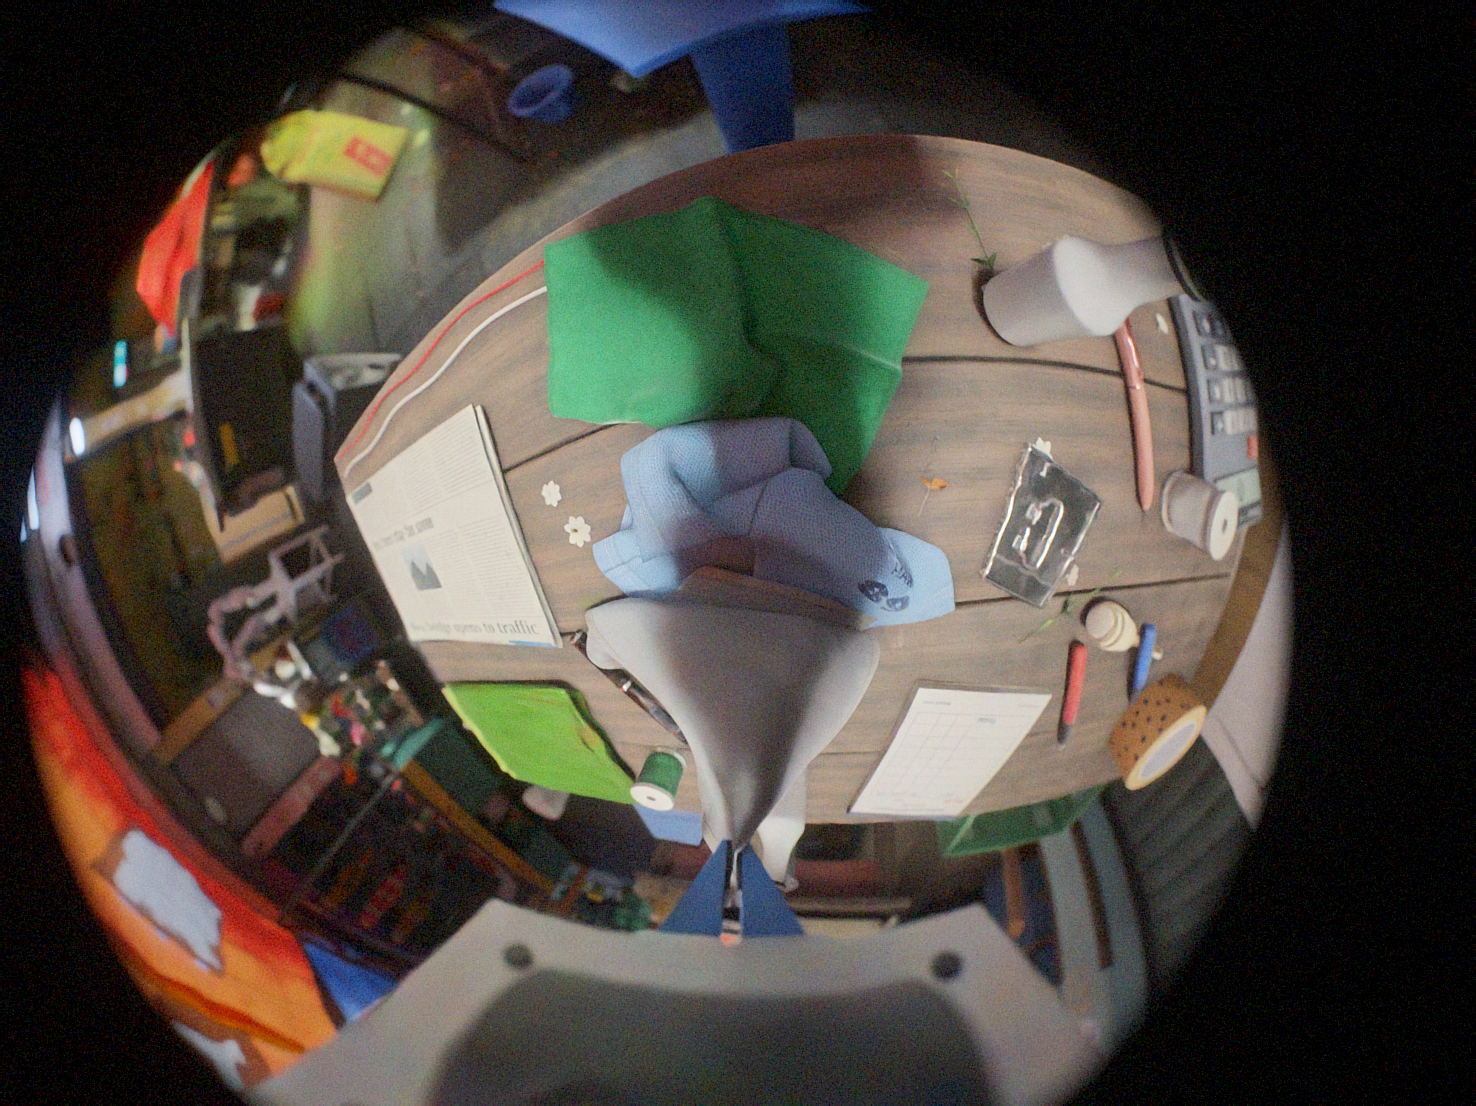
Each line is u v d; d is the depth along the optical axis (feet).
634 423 0.567
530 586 0.825
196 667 5.786
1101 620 0.312
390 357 3.092
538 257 0.418
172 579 4.598
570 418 0.596
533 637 0.922
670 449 0.511
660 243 0.361
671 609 0.607
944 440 0.391
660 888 2.717
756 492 0.476
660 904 2.602
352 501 0.924
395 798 11.070
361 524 0.980
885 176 0.169
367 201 1.572
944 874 5.356
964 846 1.739
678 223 0.332
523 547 0.784
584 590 0.813
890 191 0.186
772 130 0.455
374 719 6.464
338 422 2.494
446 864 13.454
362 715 6.886
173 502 4.422
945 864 5.095
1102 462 0.238
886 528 0.476
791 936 0.183
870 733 0.742
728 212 0.295
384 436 0.775
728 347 0.359
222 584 6.667
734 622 0.551
